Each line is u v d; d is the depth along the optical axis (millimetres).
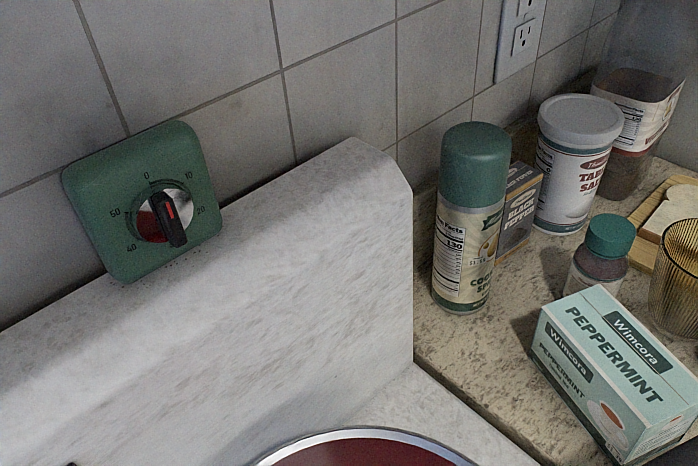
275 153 387
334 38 374
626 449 404
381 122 452
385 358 470
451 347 516
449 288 522
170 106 313
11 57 247
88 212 260
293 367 378
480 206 447
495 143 427
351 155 381
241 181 377
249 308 317
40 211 290
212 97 329
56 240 304
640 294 549
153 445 314
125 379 279
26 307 311
